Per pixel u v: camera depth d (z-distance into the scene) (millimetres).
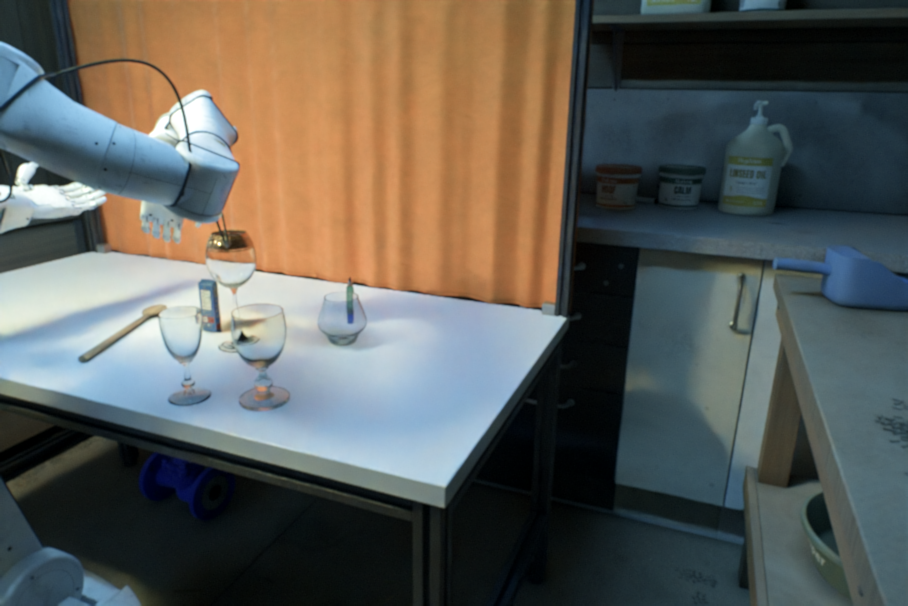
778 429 1552
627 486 1953
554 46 1375
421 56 1490
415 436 961
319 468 912
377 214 1636
